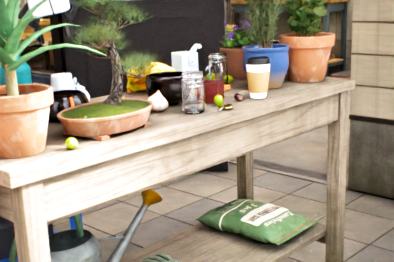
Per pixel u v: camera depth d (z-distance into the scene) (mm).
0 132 1099
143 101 1392
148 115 1327
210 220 2002
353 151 3010
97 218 2810
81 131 1224
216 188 3164
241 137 1527
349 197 2965
